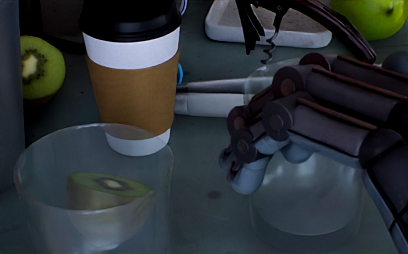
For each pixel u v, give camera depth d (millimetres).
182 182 562
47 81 629
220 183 560
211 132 614
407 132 312
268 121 332
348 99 335
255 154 344
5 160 544
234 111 376
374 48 724
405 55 406
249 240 510
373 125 324
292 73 350
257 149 343
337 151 310
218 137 608
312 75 349
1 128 529
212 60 709
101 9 541
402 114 315
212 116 620
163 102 566
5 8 498
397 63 404
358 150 305
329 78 346
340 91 338
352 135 307
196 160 583
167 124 582
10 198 549
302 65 356
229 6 792
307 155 414
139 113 561
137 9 542
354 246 504
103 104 566
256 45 732
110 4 547
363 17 696
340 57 374
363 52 623
